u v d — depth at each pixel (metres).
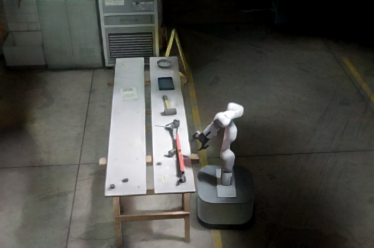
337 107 5.606
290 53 6.693
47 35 6.028
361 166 4.762
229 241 4.001
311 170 4.716
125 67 4.850
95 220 4.192
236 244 3.975
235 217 4.029
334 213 4.254
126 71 4.785
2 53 6.663
